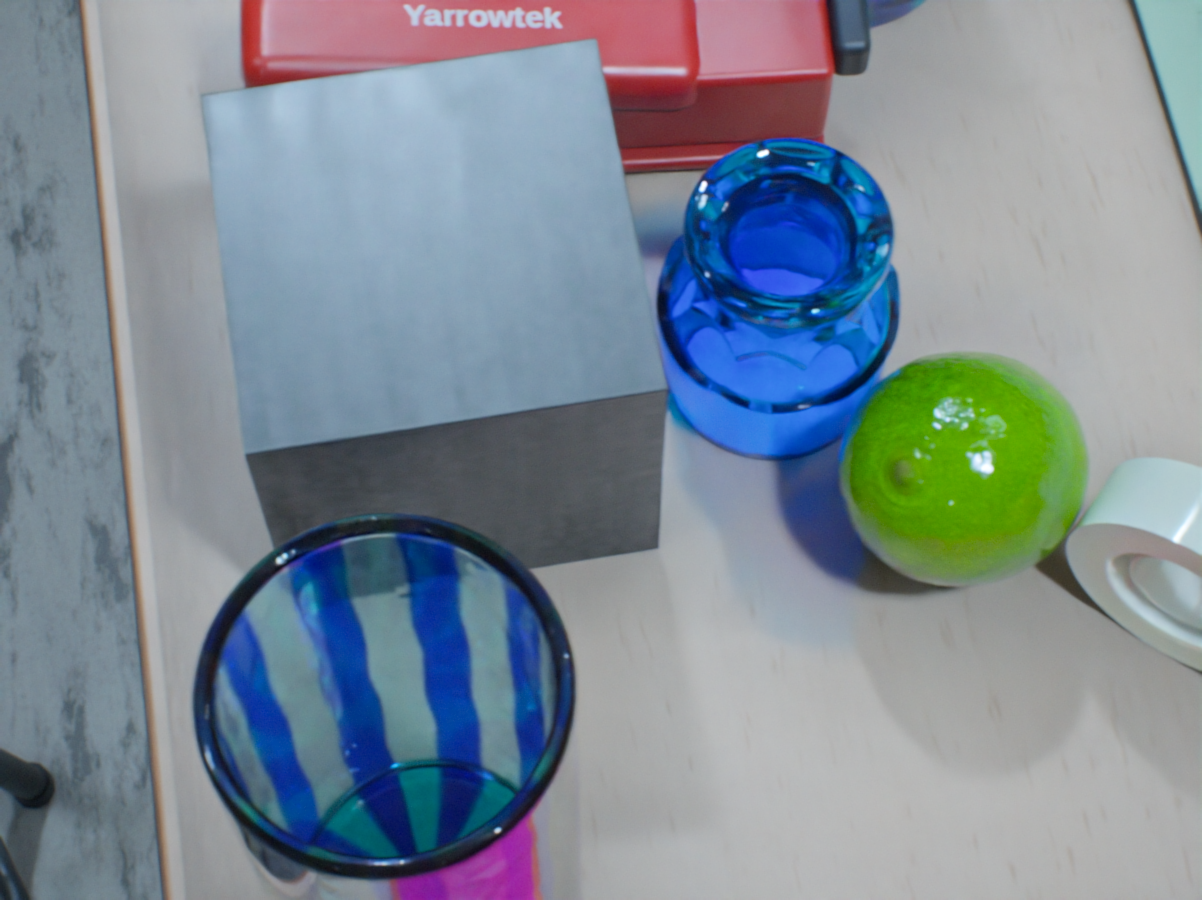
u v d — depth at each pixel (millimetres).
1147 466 552
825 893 558
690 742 574
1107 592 575
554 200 533
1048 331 619
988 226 632
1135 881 559
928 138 643
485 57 549
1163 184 637
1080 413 609
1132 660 582
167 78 651
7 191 1732
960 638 584
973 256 628
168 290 624
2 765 1441
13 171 1739
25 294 1698
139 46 656
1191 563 539
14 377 1671
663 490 601
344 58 594
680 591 589
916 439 541
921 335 619
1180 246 629
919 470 539
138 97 649
